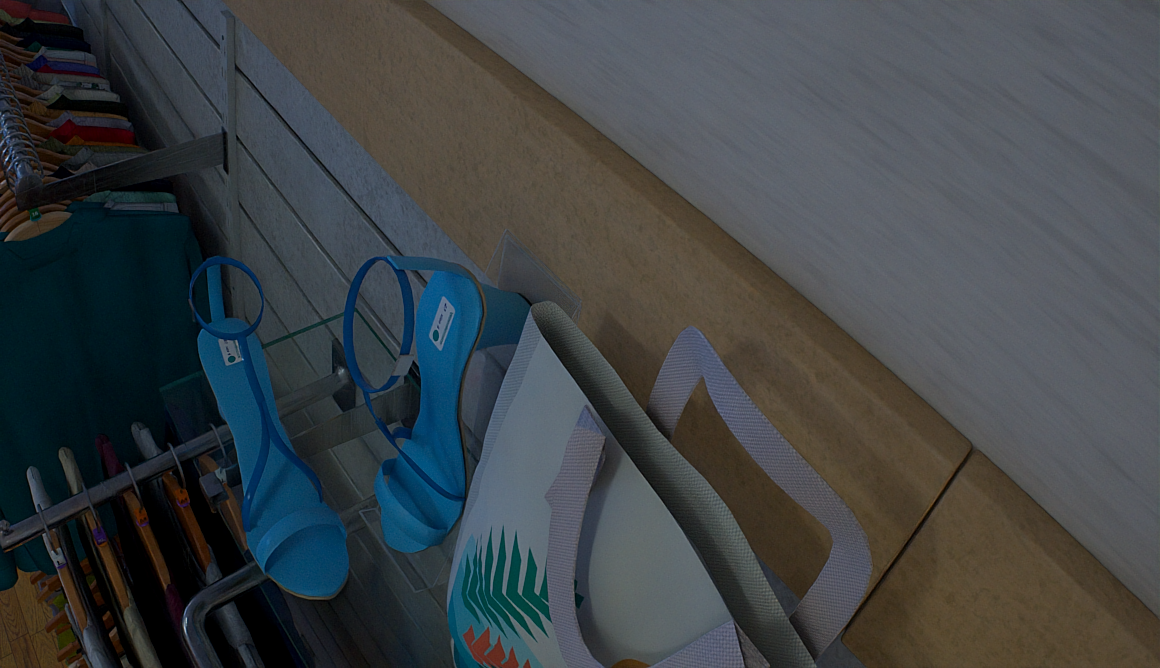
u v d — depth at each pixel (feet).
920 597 1.376
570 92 1.835
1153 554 1.094
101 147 3.725
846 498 1.452
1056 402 1.175
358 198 2.668
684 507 1.342
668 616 1.256
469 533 1.692
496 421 1.608
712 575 1.301
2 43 4.055
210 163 3.459
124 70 4.902
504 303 1.809
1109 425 1.111
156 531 3.731
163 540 3.725
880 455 1.367
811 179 1.426
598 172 1.704
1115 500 1.129
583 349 1.519
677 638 1.249
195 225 4.377
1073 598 1.133
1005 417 1.256
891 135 1.277
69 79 4.176
